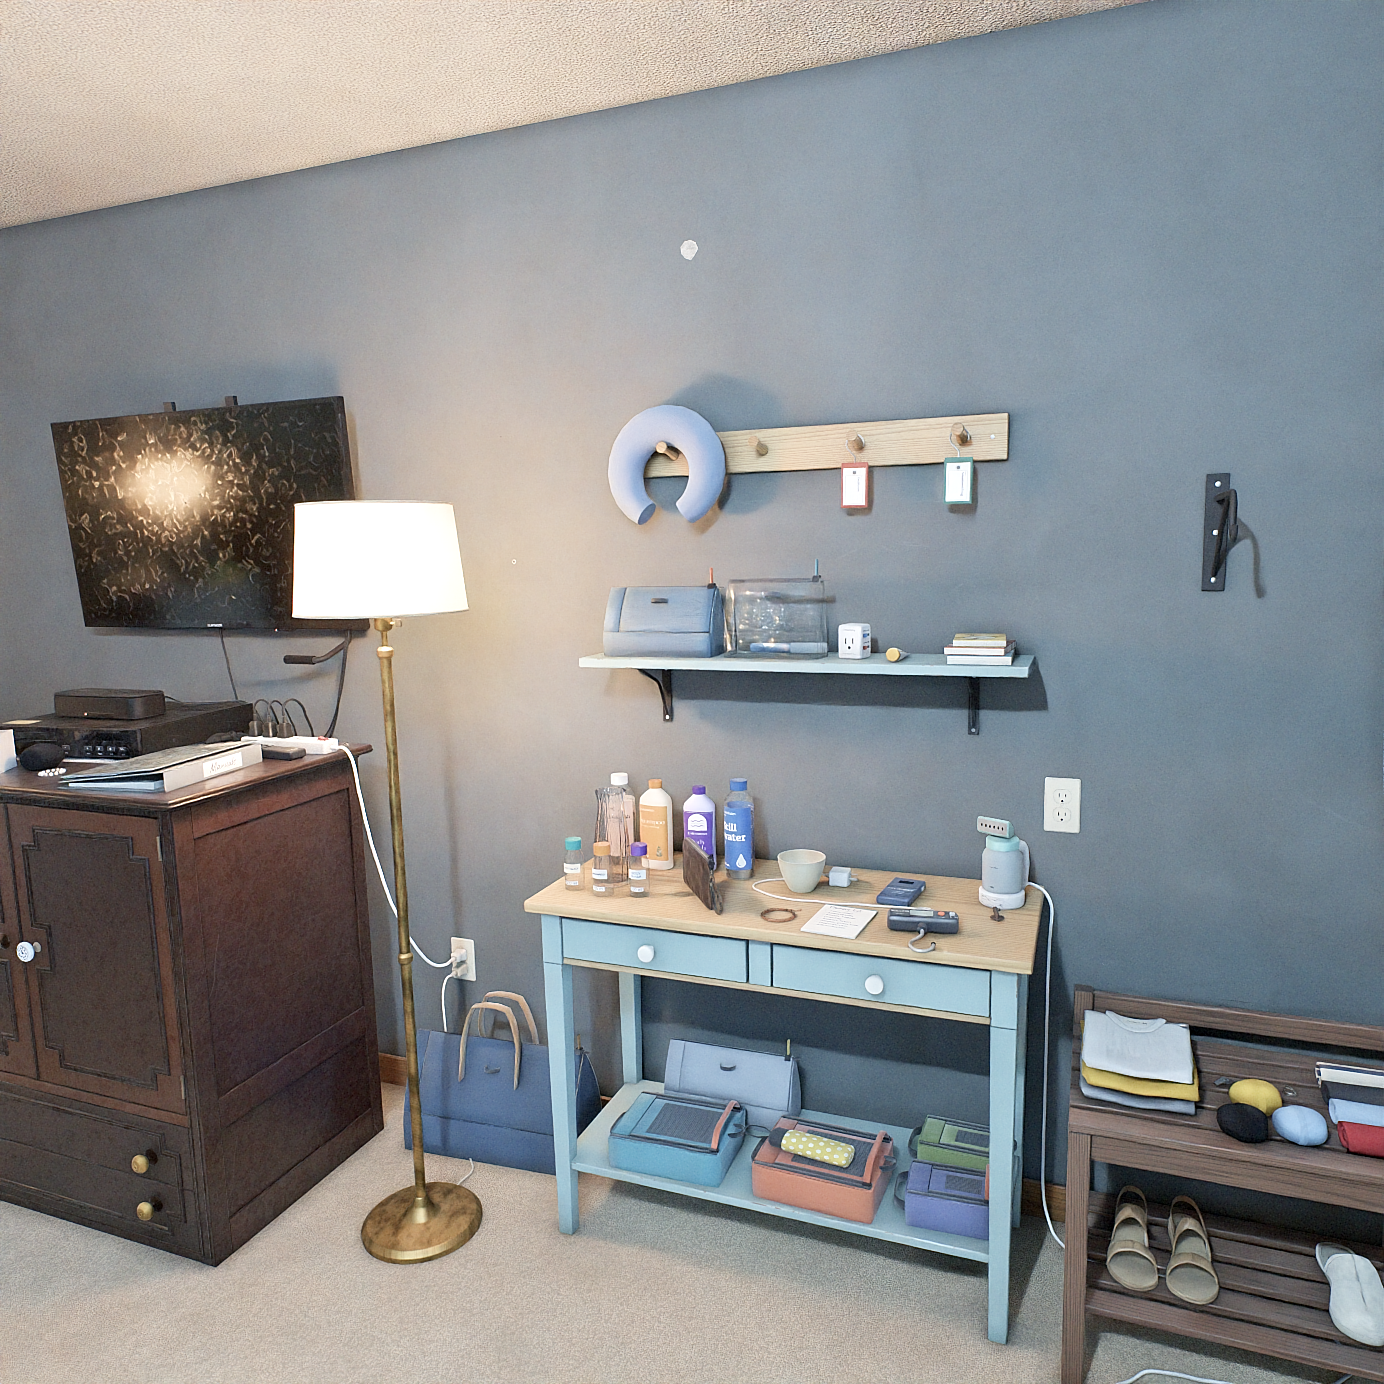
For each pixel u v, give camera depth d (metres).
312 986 2.378
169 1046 2.087
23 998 2.236
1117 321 1.937
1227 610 1.937
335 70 2.039
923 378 2.080
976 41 1.958
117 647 3.017
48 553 3.068
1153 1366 1.820
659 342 2.274
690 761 2.389
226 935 2.135
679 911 2.011
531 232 2.350
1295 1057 1.905
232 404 2.645
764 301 2.176
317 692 2.766
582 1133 2.290
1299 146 1.795
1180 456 1.929
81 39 1.896
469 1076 2.498
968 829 2.174
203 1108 2.085
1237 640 1.937
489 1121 2.458
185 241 2.717
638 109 2.218
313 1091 2.391
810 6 1.838
